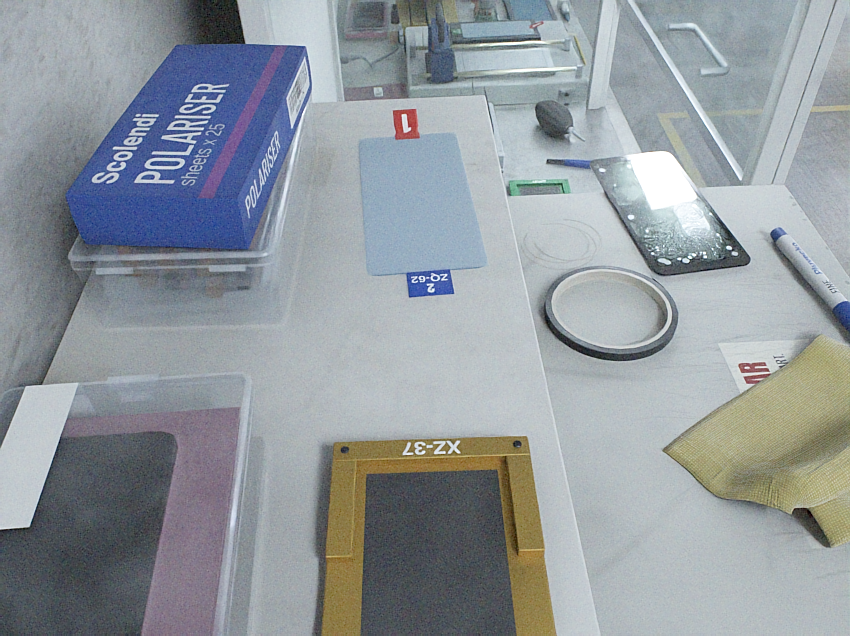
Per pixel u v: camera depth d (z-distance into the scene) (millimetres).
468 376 384
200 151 392
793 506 388
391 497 325
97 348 407
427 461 336
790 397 463
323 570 309
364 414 368
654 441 443
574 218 605
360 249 463
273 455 352
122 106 574
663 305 522
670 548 393
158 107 428
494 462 337
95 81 526
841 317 502
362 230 477
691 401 464
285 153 444
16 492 280
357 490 329
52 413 307
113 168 383
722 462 426
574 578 304
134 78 602
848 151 2707
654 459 434
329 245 467
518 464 330
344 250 463
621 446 441
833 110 2922
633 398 467
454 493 326
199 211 367
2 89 403
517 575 298
